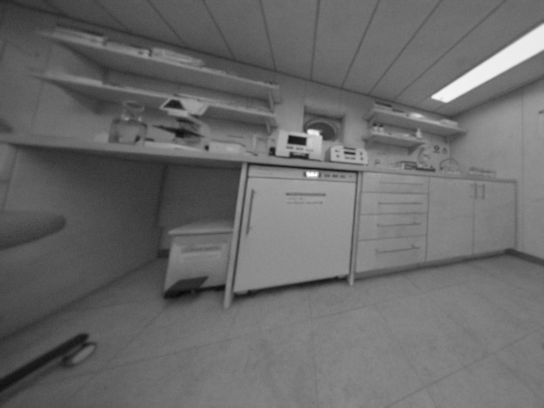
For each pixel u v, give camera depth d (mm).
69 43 781
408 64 1145
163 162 882
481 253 1223
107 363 432
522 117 1312
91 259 670
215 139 1127
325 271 770
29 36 862
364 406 370
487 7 766
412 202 940
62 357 440
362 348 501
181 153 585
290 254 719
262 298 693
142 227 878
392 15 821
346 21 862
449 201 1043
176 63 901
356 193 849
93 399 361
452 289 816
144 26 945
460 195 1081
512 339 555
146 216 895
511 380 434
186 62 919
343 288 785
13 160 467
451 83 1324
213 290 729
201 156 605
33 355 441
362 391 397
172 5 822
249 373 423
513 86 1332
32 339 483
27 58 856
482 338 553
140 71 968
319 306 663
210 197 1055
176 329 535
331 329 561
